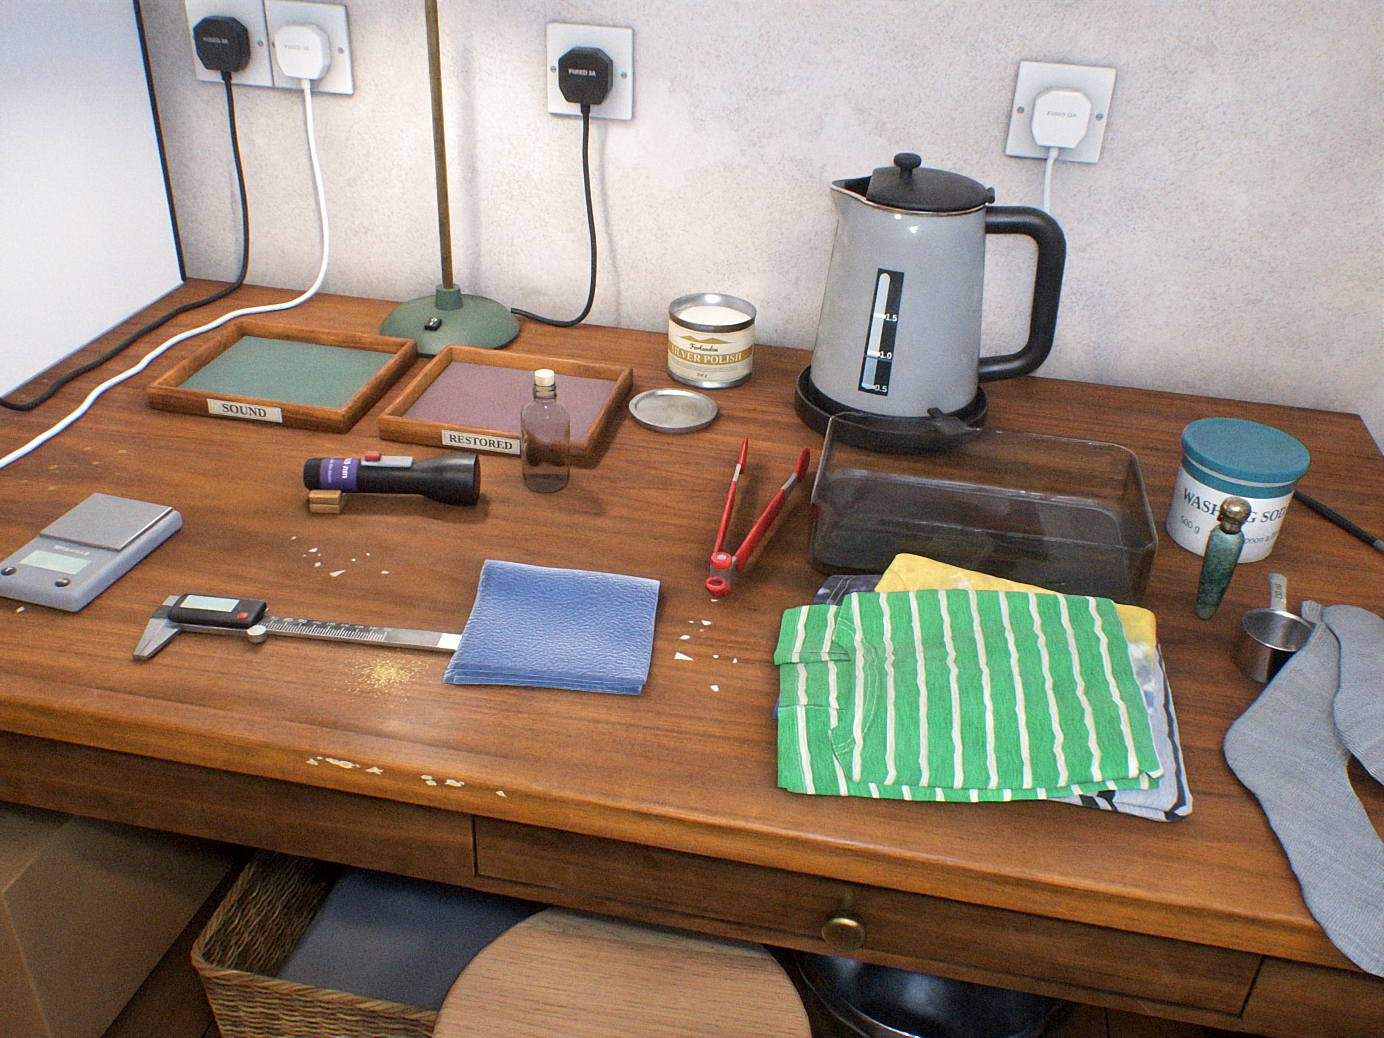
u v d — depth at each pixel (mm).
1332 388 1246
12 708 793
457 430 1084
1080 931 772
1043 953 787
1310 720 800
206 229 1402
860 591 900
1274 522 974
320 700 798
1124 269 1228
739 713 805
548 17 1215
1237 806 751
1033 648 803
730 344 1202
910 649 818
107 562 893
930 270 1060
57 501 992
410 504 1011
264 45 1275
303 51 1247
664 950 1027
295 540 958
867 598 858
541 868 838
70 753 872
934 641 823
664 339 1325
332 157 1330
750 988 997
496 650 836
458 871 855
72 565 887
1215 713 826
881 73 1181
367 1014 1274
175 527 955
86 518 936
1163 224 1200
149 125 1301
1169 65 1130
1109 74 1135
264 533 965
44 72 1138
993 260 1249
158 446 1076
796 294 1306
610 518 1006
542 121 1267
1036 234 1078
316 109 1307
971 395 1143
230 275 1425
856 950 818
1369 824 731
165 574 912
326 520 985
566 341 1309
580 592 892
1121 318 1253
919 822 728
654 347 1305
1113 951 775
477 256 1355
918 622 841
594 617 877
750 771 759
